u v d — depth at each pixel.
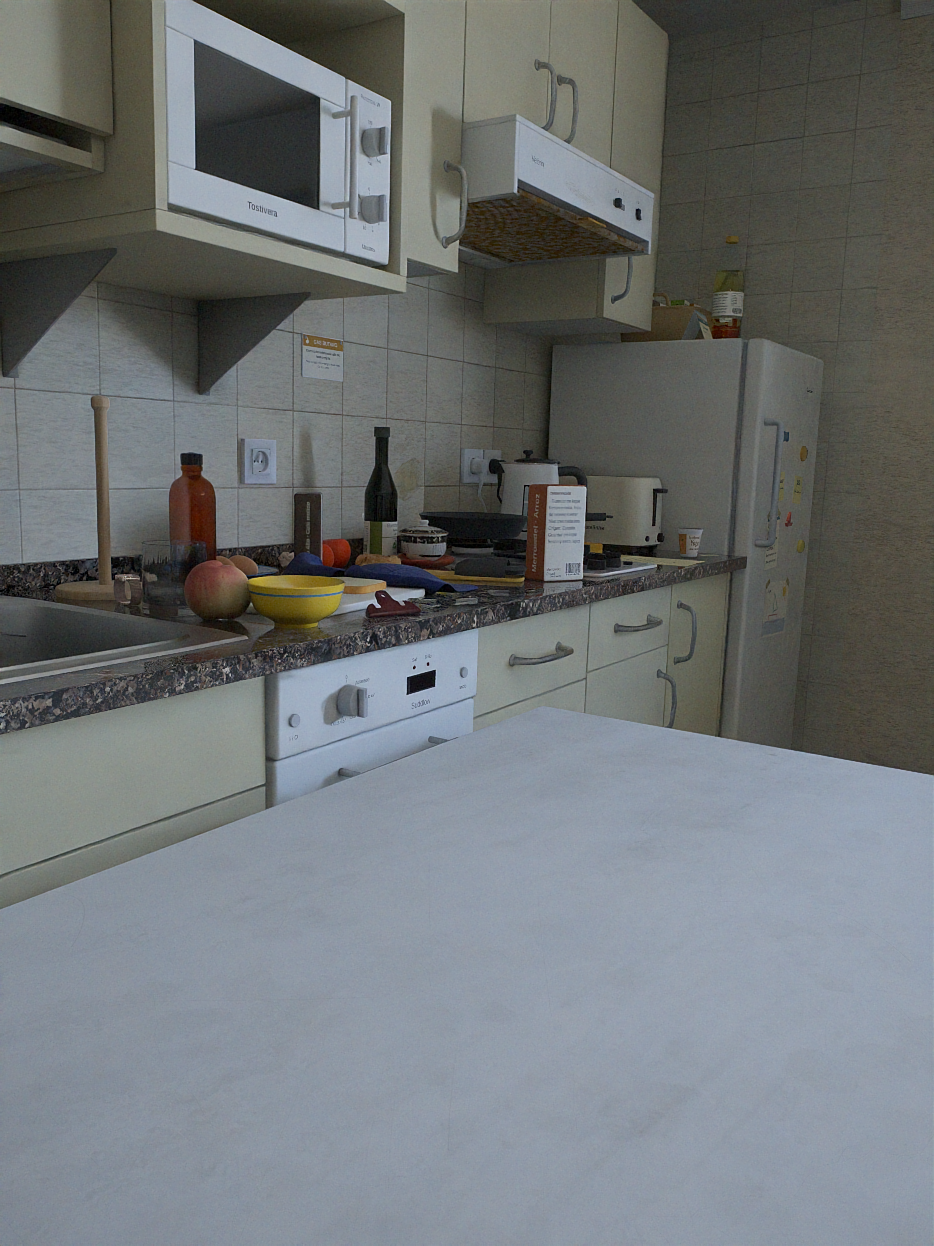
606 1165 0.543
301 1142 0.554
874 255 2.990
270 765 1.225
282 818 1.044
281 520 2.023
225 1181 0.522
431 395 2.394
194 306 1.781
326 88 1.443
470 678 1.559
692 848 0.996
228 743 1.164
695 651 2.409
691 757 1.307
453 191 1.819
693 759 1.299
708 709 2.534
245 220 1.346
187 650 1.117
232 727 1.166
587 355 2.721
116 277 1.563
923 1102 0.606
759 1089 0.613
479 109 1.857
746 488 2.530
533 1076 0.619
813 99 3.030
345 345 2.122
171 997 0.696
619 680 2.060
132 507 1.720
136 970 0.731
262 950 0.766
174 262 1.423
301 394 2.029
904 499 3.026
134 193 1.229
